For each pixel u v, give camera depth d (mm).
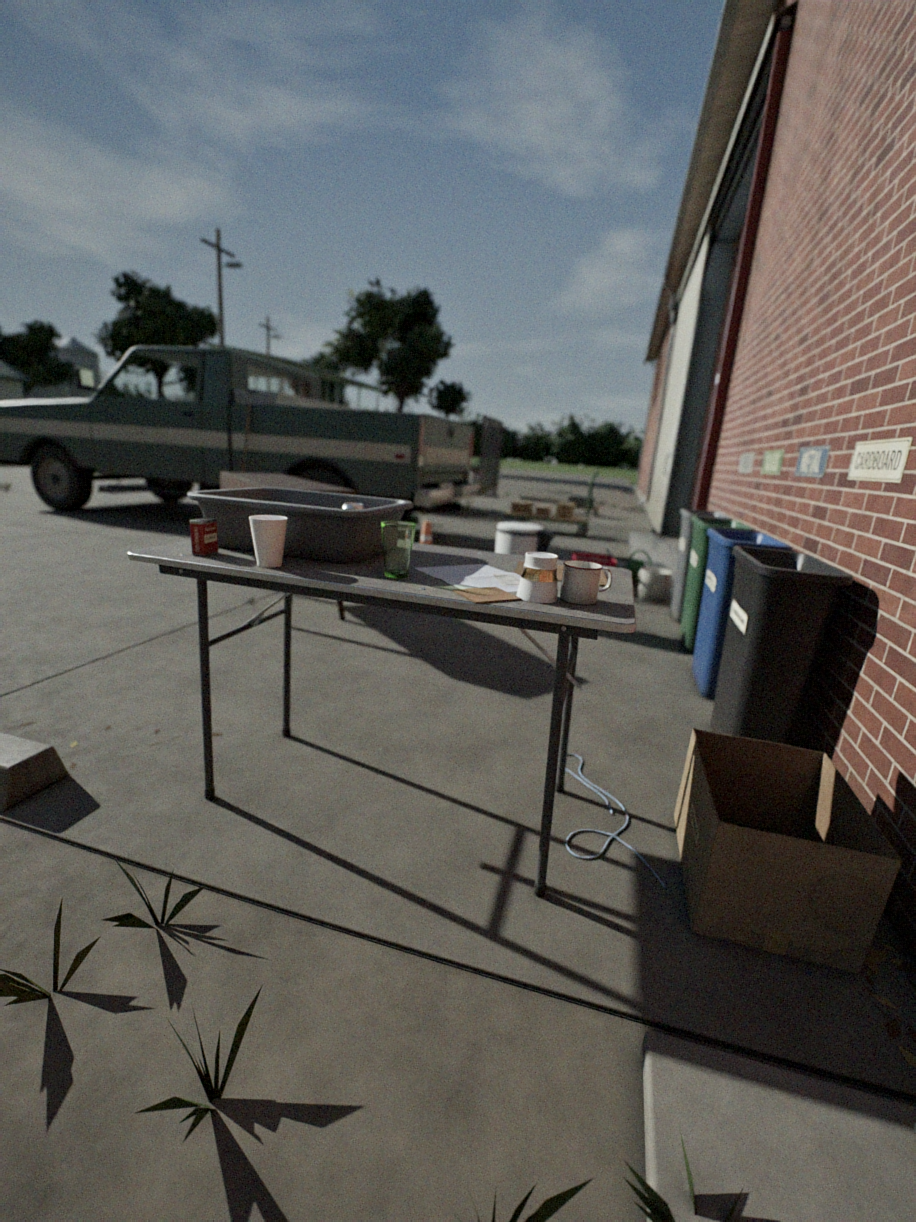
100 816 1473
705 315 7768
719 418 4699
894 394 1696
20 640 2609
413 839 1487
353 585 1170
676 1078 900
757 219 4270
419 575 1304
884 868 1095
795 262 3065
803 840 1126
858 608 1739
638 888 1372
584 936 1220
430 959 1148
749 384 3845
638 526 9731
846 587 1848
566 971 1132
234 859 1364
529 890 1341
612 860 1464
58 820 1444
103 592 3469
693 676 2826
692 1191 742
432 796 1680
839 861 1116
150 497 8526
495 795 1709
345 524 1318
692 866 1331
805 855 1132
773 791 1571
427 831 1523
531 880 1373
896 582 1532
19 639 2620
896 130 1926
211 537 1346
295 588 1253
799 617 1726
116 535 5330
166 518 6595
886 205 1935
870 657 1617
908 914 1255
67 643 2619
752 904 1191
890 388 1728
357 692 2347
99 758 1732
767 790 1575
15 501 7073
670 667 2929
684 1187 758
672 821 1646
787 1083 902
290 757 1826
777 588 1714
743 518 3465
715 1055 941
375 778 1748
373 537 1432
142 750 1795
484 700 2365
